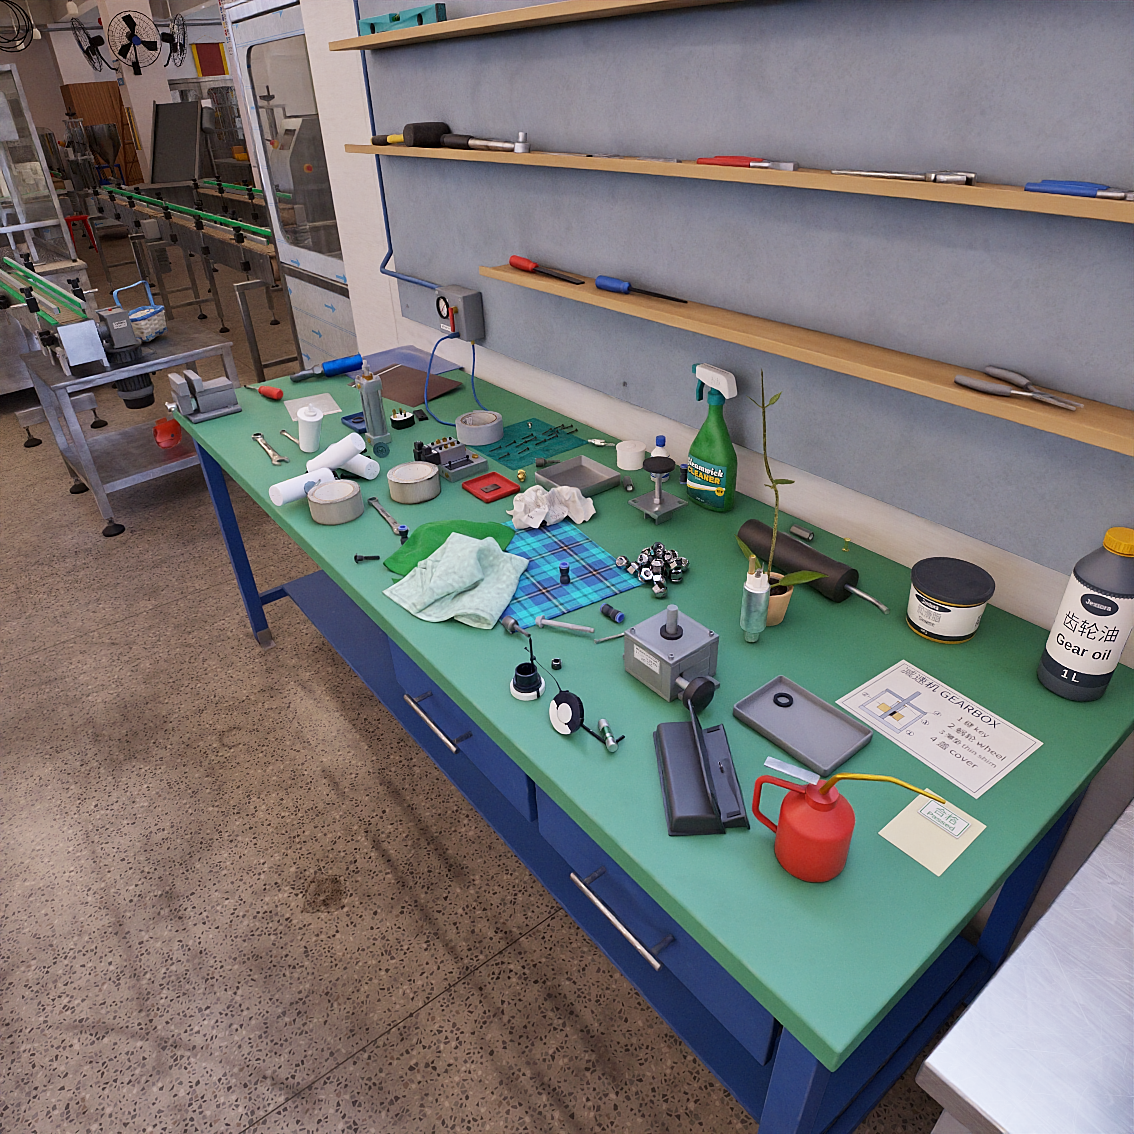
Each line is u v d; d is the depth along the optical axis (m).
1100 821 1.216
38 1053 1.458
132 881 1.794
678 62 1.283
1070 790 0.897
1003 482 1.107
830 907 0.787
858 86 1.063
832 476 1.346
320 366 2.265
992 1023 0.679
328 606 2.415
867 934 0.760
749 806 0.902
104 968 1.609
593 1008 1.513
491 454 1.772
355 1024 1.501
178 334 3.424
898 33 0.995
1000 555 1.198
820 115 1.123
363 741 2.165
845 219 1.154
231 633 2.619
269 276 3.962
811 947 0.751
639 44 1.333
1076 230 0.919
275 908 1.726
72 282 3.011
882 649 1.133
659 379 1.605
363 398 1.796
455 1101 1.377
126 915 1.717
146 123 11.519
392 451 1.812
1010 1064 0.649
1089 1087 0.628
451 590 1.250
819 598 1.248
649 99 1.360
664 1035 1.463
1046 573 1.149
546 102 1.570
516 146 1.587
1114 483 0.988
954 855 0.830
